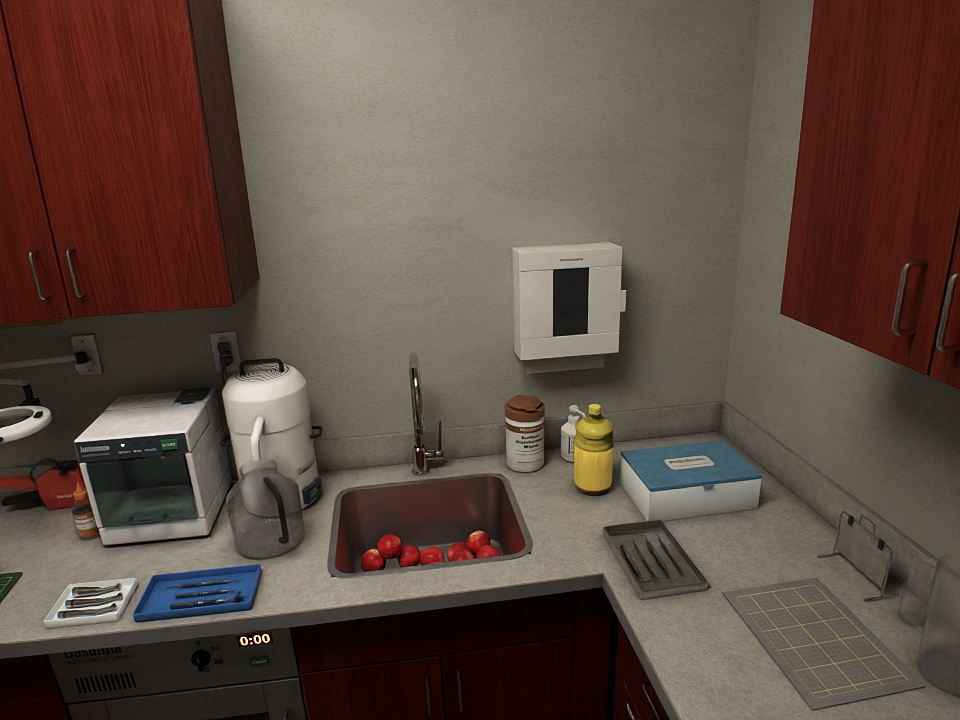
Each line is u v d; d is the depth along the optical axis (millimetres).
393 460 1871
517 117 1628
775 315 1685
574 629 1463
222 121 1379
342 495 1715
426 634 1401
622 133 1680
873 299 903
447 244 1707
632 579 1318
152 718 1368
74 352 1640
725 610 1239
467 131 1621
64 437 1720
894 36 818
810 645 1136
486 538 1753
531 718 1532
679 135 1704
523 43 1572
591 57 1606
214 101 1321
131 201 1255
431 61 1554
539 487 1721
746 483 1545
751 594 1275
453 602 1330
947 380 786
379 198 1642
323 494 1727
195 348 1696
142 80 1189
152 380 1707
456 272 1735
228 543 1520
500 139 1639
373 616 1312
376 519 1776
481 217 1697
